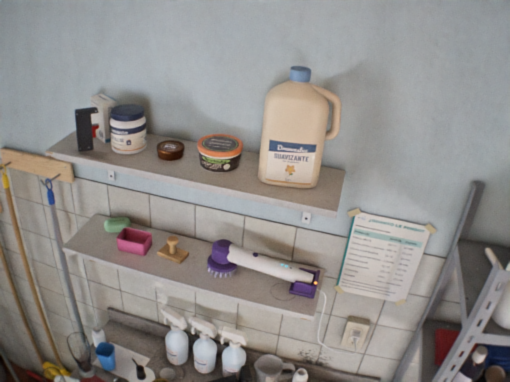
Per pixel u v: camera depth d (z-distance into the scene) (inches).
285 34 39.09
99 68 46.04
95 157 42.55
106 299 64.80
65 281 65.95
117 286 62.41
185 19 40.86
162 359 60.61
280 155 38.49
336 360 57.50
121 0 41.44
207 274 48.17
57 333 75.22
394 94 38.91
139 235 51.43
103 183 53.61
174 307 60.94
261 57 40.81
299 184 39.79
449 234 44.01
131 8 41.64
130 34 43.12
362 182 44.14
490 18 32.30
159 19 41.52
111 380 56.21
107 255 49.37
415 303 49.32
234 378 55.76
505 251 41.51
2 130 54.82
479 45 34.03
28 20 45.28
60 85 48.53
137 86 45.89
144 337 63.80
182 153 43.44
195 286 46.40
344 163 43.71
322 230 48.21
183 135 47.28
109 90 47.07
